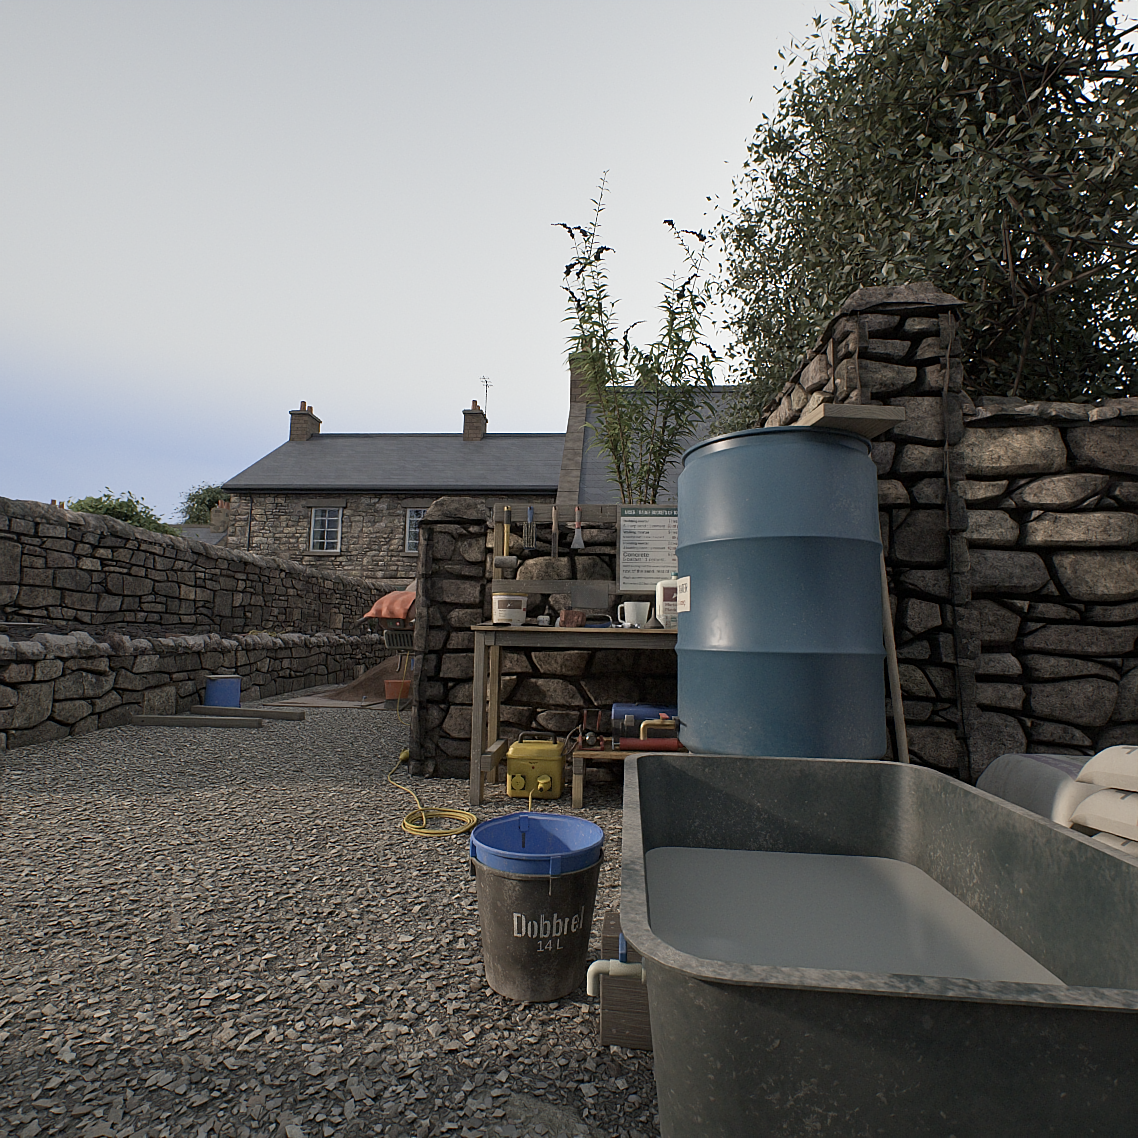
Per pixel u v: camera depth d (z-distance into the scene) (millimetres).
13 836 2259
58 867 1990
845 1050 495
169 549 7614
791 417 3004
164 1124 962
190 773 3296
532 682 3420
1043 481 2223
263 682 7340
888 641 2024
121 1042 1155
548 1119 989
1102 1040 476
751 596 1649
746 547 1669
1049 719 2195
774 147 3872
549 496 20209
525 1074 1094
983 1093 484
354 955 1482
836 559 1629
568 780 3326
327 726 5017
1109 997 468
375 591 14415
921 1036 489
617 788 3176
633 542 3255
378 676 7318
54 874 1932
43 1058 1111
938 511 2239
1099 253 2489
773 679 1605
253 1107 1000
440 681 3491
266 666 7447
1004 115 2750
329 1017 1242
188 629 7919
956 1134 486
